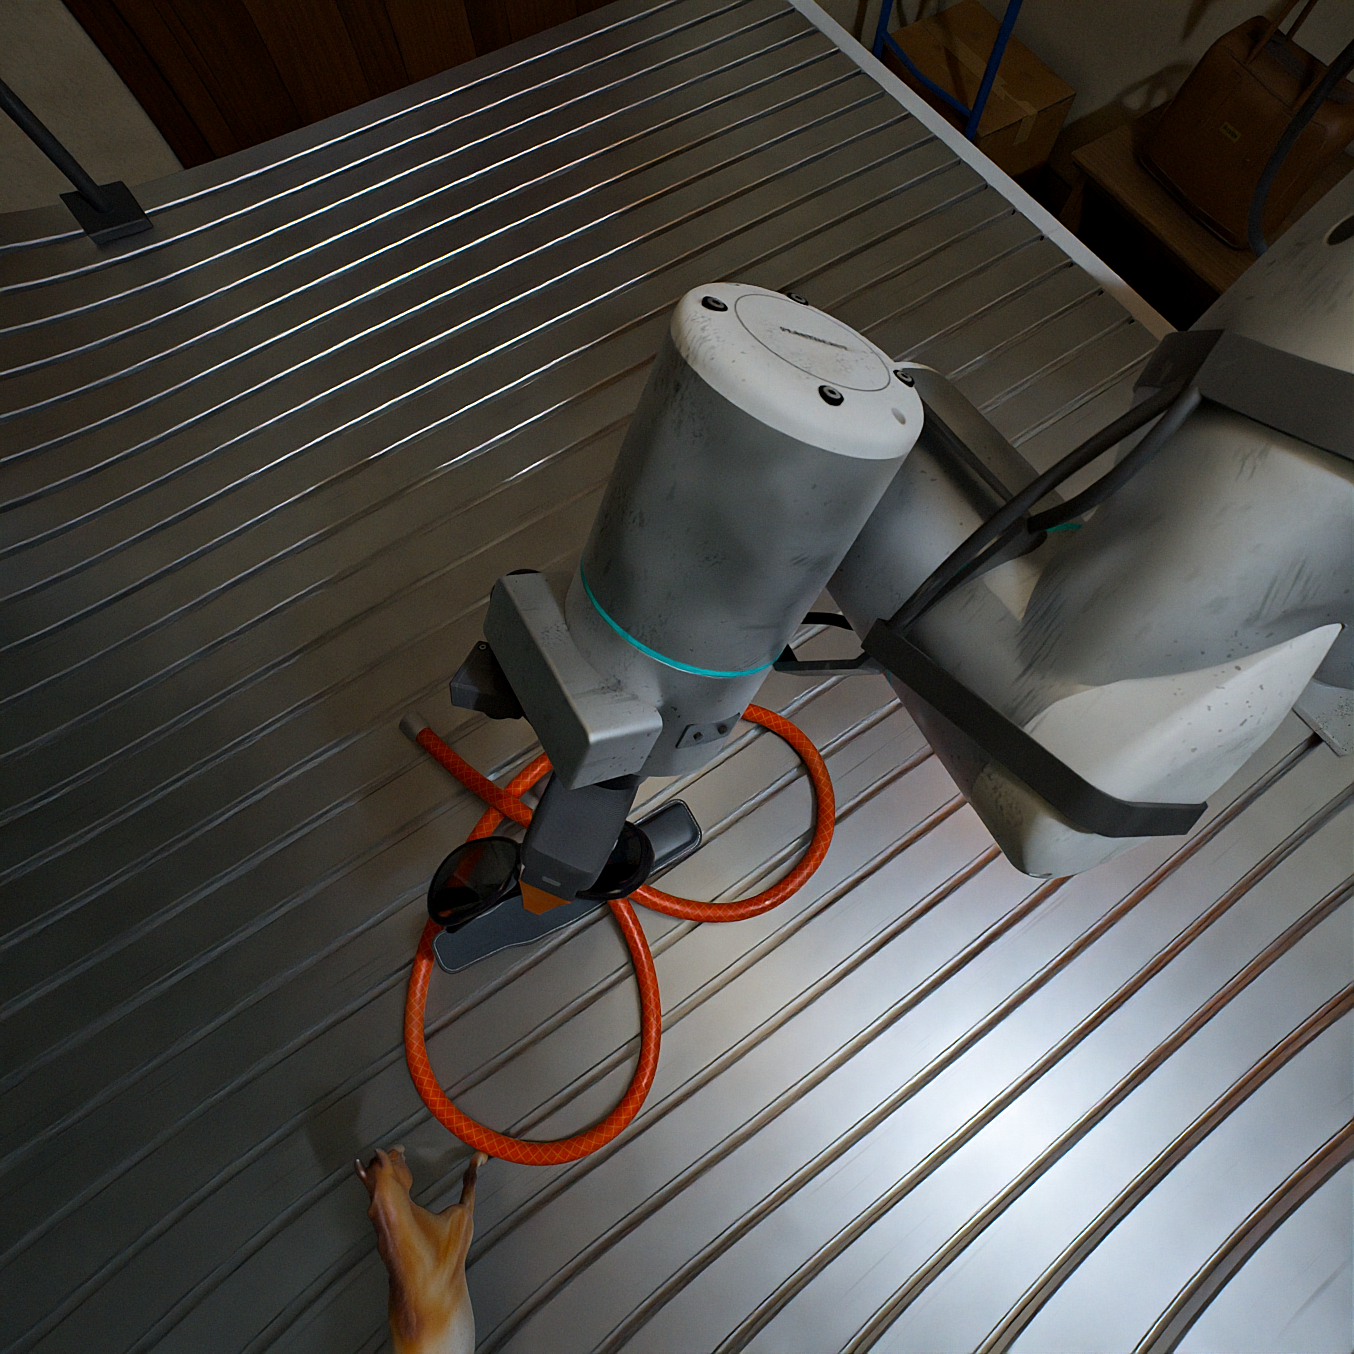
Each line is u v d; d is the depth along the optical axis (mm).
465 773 691
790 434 268
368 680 755
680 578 309
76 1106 628
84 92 1437
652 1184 614
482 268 939
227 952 666
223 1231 601
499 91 1051
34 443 839
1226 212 1544
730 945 679
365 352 891
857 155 1022
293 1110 626
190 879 686
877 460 282
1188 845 729
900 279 948
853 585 347
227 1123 622
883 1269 598
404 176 996
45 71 1409
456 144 1013
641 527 309
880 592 332
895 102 1062
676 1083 640
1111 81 1954
